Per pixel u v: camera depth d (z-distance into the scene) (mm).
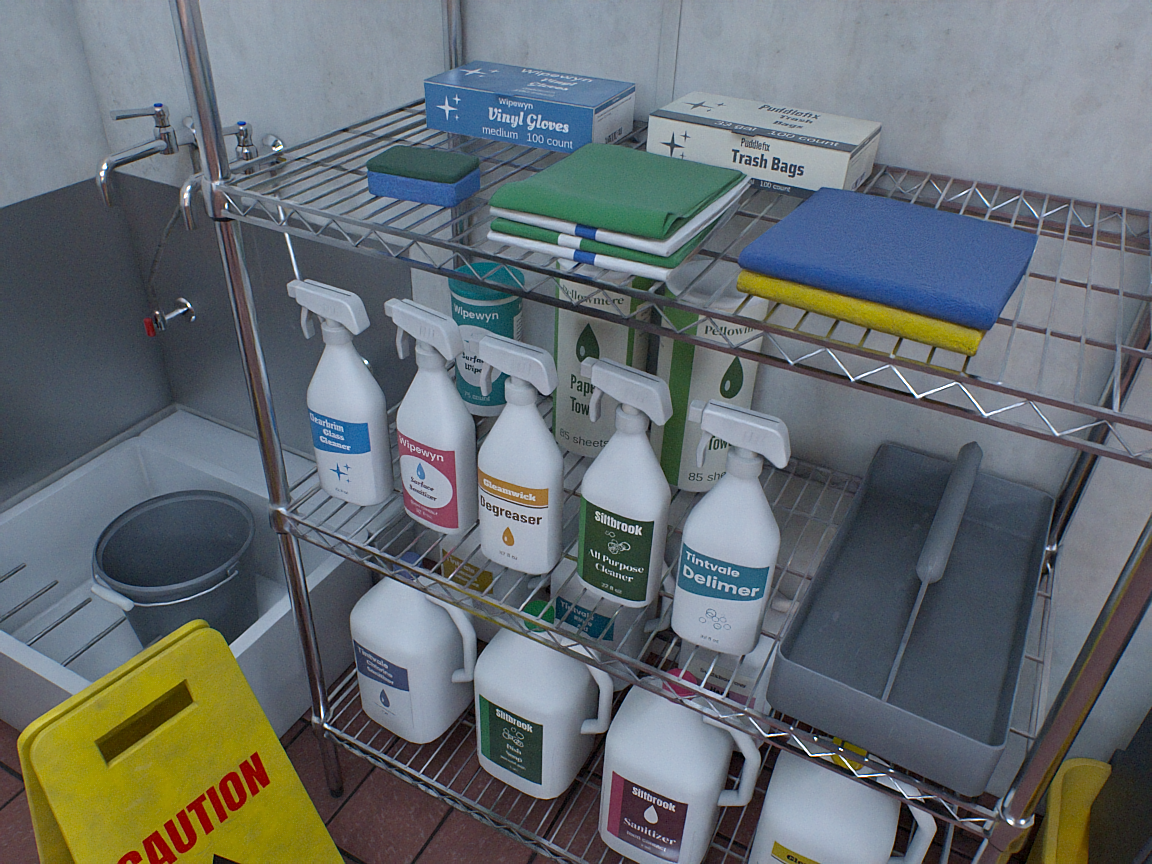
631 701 1137
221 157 878
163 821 958
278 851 1079
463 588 1018
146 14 1431
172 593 1478
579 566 1011
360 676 1315
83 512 1763
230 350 1757
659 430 1155
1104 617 666
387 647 1229
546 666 1158
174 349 1847
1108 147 900
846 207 773
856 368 1147
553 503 983
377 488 1114
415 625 1224
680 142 934
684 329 708
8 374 1587
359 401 1043
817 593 1010
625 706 1138
